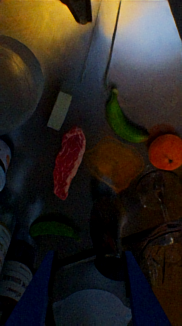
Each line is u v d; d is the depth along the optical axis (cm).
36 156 56.4
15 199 61.1
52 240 66.2
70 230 62.7
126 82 49.6
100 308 70.4
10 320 15.5
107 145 55.0
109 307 71.5
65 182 57.8
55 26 45.8
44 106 51.8
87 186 59.4
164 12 44.7
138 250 67.2
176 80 49.4
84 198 60.8
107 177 58.3
